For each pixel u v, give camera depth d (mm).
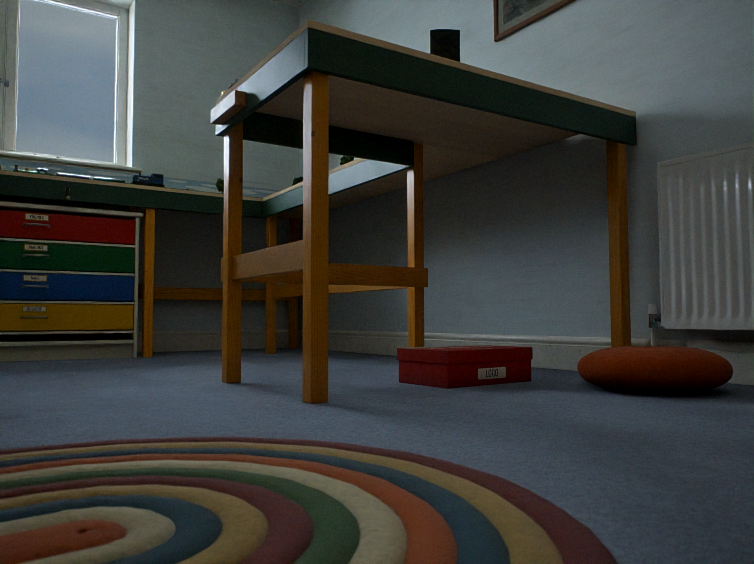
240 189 1884
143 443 916
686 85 1921
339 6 3774
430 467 778
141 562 467
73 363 2701
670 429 1052
